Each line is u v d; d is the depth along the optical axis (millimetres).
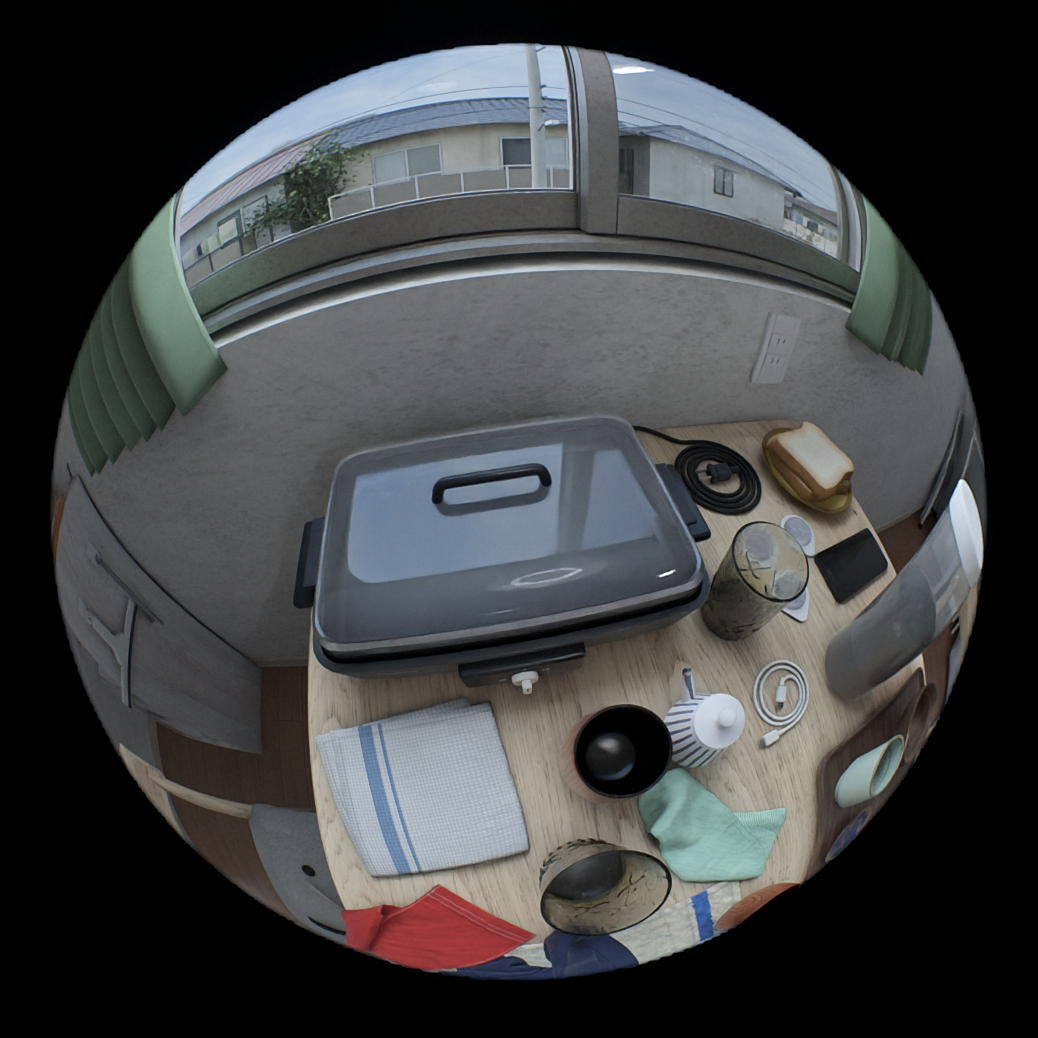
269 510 526
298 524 562
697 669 320
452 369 423
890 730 210
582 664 312
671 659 329
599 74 164
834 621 329
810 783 219
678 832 210
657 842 220
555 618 276
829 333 432
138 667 432
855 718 249
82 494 319
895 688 249
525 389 462
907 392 550
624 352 441
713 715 233
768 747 259
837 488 421
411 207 332
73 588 239
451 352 406
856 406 571
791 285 416
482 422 489
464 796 249
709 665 321
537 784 266
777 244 363
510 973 88
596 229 358
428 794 251
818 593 354
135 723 598
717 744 220
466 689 322
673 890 180
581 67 153
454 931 159
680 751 244
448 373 426
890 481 873
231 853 482
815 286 394
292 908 217
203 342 294
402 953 111
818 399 544
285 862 321
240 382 361
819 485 395
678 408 523
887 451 728
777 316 403
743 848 188
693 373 478
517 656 291
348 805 238
